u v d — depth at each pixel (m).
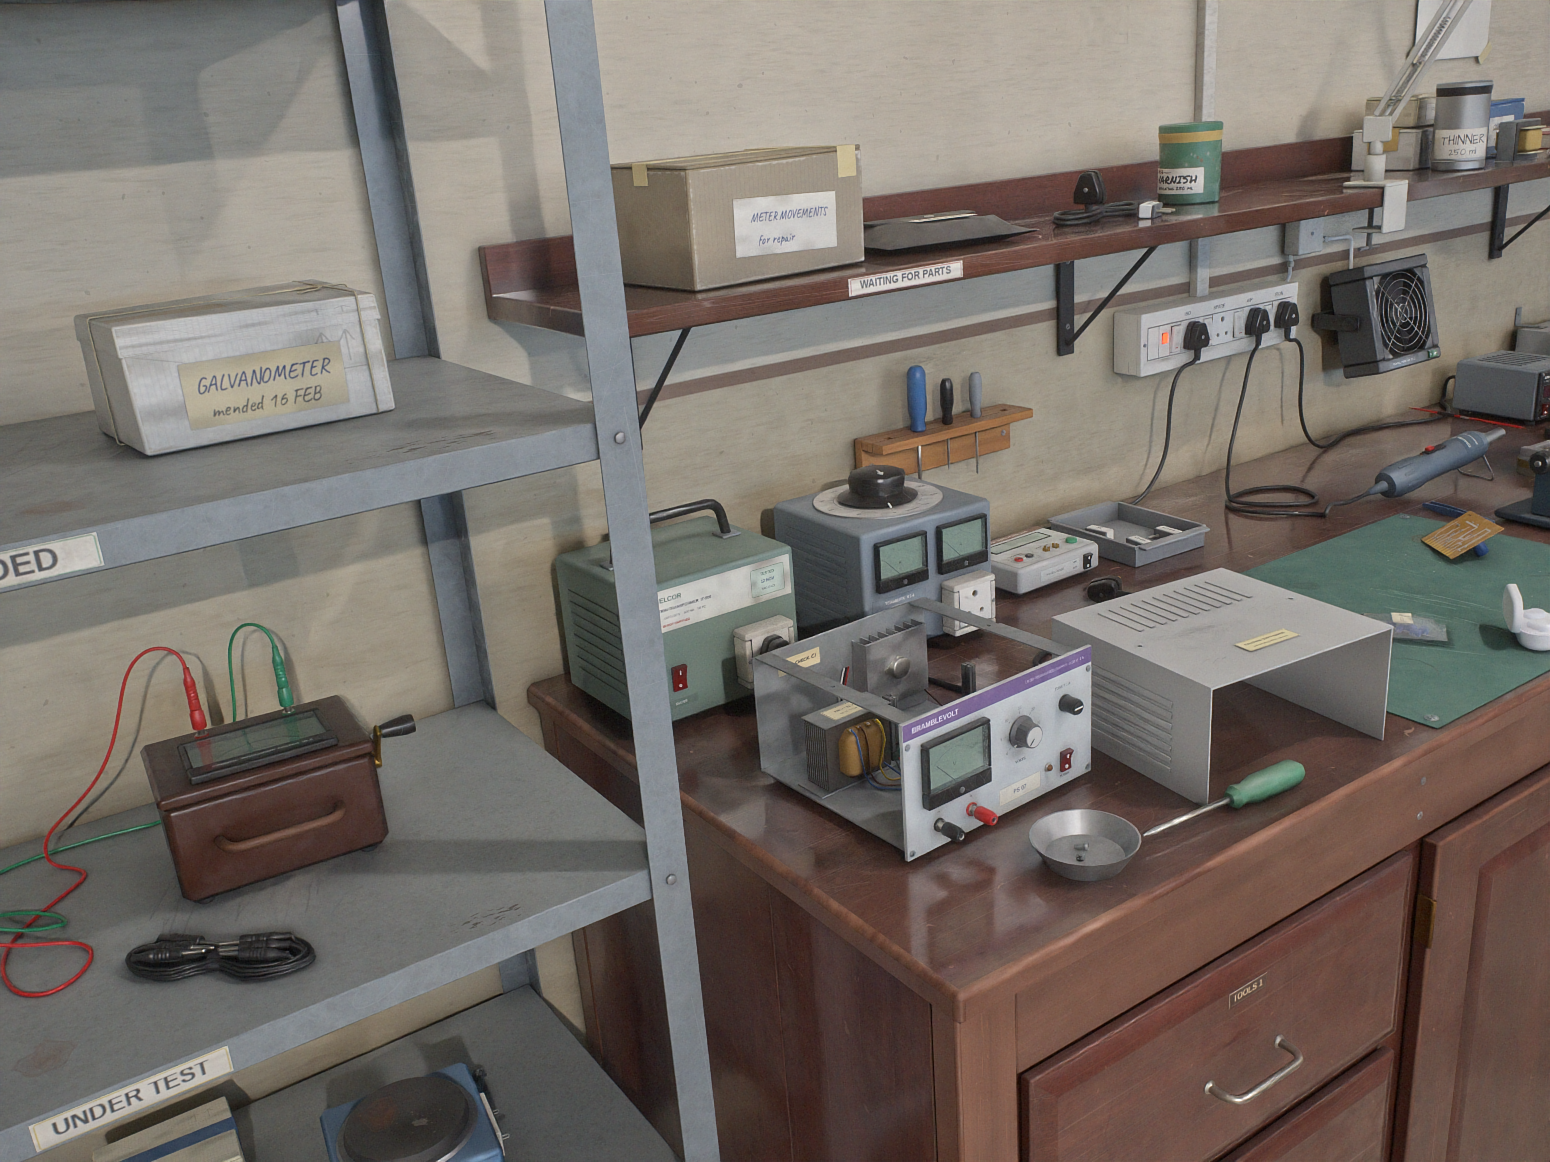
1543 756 1.432
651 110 1.476
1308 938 1.224
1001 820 1.184
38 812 1.295
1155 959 1.117
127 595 1.293
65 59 1.161
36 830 1.298
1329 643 1.205
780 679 1.272
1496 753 1.370
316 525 1.379
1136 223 1.597
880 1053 1.096
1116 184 1.864
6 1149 0.905
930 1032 1.026
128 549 0.857
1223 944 1.170
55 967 1.078
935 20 1.658
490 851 1.199
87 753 1.308
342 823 1.183
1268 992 1.205
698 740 1.378
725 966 1.309
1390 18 2.148
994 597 1.558
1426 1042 1.408
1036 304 1.867
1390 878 1.289
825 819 1.208
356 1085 1.491
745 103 1.539
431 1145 1.270
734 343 1.608
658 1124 1.580
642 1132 1.390
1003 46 1.727
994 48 1.719
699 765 1.326
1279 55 2.023
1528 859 1.438
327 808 1.172
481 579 1.497
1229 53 1.961
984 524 1.544
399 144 1.309
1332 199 1.739
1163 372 2.047
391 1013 1.565
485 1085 1.475
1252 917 1.186
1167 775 1.212
